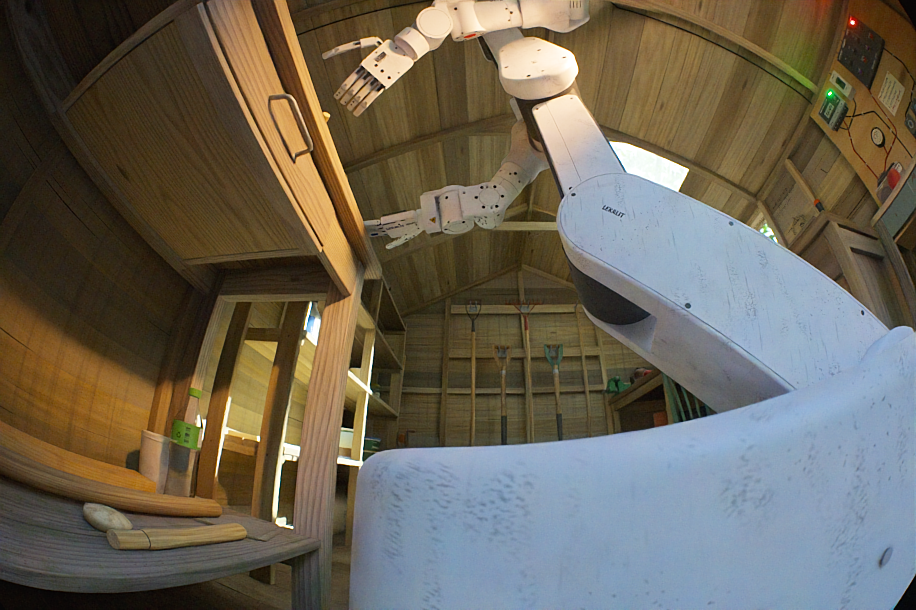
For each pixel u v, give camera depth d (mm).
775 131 896
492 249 2537
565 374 2387
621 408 2147
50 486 128
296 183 477
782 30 510
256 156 391
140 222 484
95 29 178
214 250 600
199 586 392
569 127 475
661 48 977
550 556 92
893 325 313
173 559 197
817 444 58
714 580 58
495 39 760
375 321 1646
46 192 279
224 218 516
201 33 217
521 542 99
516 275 2841
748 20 599
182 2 179
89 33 175
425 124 1439
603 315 414
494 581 95
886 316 333
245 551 318
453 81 1296
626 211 318
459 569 103
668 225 287
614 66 1183
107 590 83
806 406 69
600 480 99
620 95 1292
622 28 1001
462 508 116
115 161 353
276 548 375
